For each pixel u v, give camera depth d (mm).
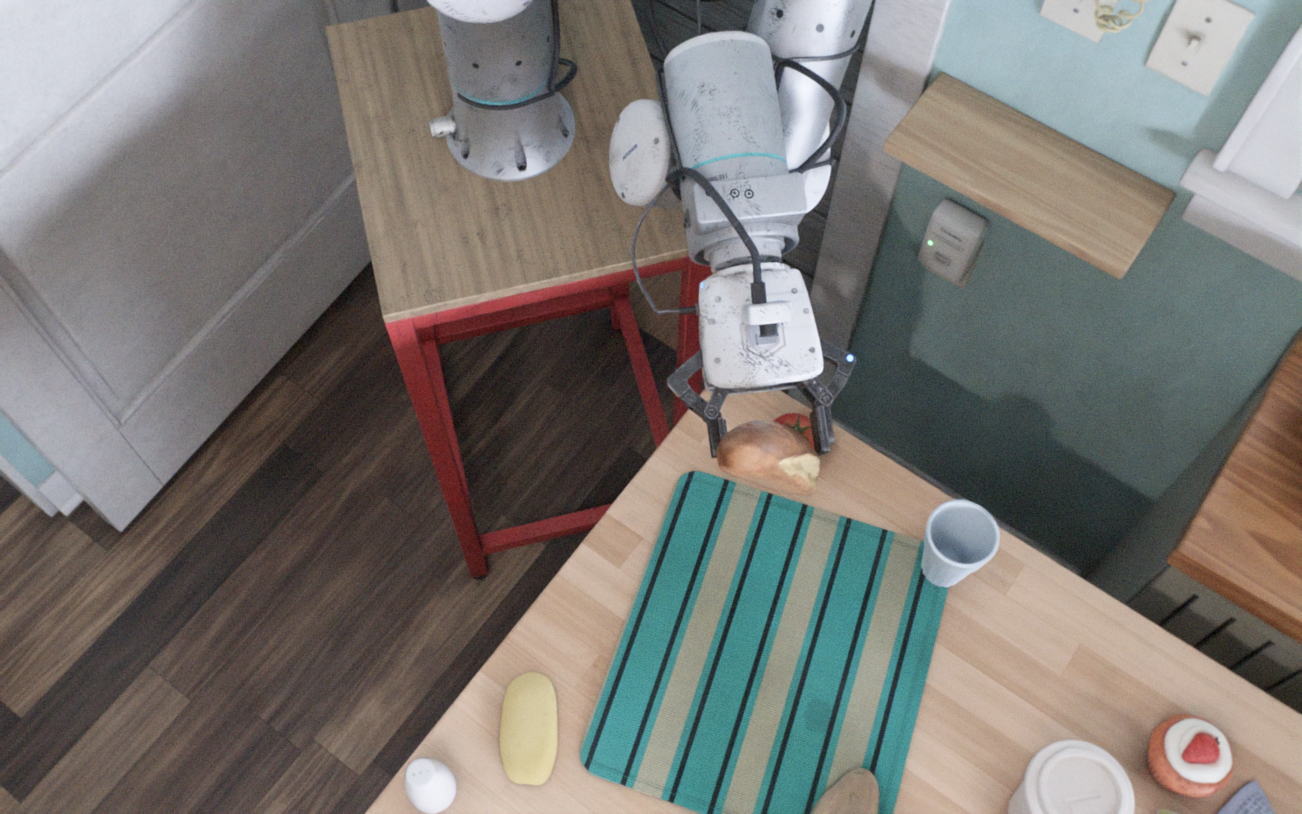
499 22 1340
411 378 1600
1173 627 1468
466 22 1344
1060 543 2141
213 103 1929
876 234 1787
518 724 1244
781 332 1099
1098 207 1405
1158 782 1216
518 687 1261
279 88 2044
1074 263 1605
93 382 2043
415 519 2321
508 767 1227
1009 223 1624
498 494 2342
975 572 1319
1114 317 1634
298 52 2038
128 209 1890
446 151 1571
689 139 1124
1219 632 1417
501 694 1265
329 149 2250
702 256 1168
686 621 1294
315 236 2345
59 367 1931
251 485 2355
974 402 1982
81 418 2038
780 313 1049
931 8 1414
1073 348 1732
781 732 1243
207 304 2179
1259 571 1285
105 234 1875
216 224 2087
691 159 1122
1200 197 1378
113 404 2117
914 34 1459
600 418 2411
